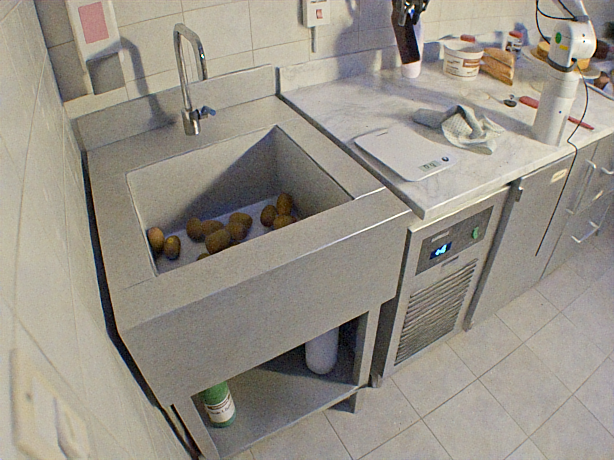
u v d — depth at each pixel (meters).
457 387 1.485
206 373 0.815
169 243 1.071
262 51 1.207
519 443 1.292
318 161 0.983
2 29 0.456
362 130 1.094
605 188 1.449
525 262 1.356
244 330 0.795
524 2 1.617
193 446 1.327
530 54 1.288
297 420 1.226
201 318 0.716
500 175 0.926
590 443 1.248
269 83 1.258
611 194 1.544
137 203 1.050
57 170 0.653
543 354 1.555
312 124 1.169
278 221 1.130
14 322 0.270
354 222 0.813
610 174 1.280
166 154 1.040
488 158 0.983
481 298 1.310
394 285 0.985
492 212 1.059
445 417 1.399
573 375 1.466
